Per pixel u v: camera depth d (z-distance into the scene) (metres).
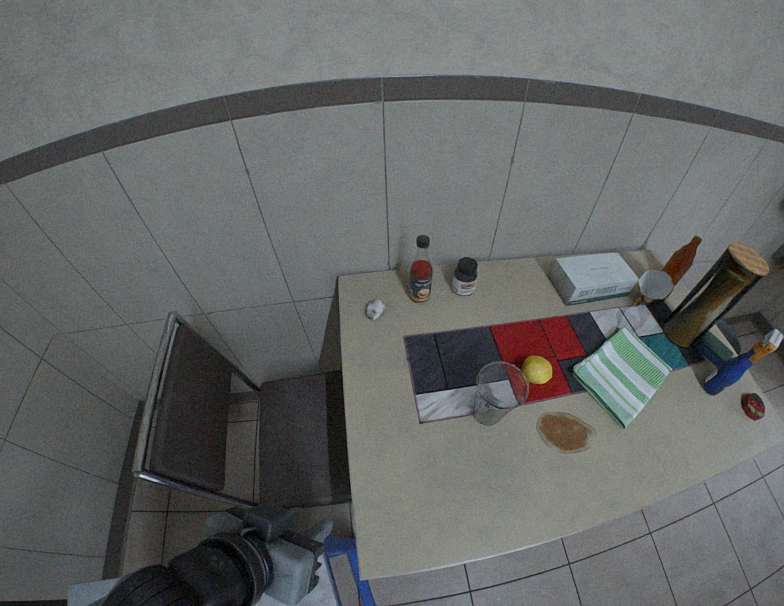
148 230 0.688
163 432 0.532
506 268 0.923
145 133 0.518
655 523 1.076
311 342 1.156
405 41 0.486
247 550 0.221
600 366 0.704
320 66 0.500
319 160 0.647
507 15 0.461
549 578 0.994
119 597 0.136
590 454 0.590
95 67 0.401
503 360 0.732
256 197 0.687
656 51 0.508
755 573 0.880
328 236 0.810
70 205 0.582
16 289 0.711
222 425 0.728
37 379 0.803
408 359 0.735
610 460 0.579
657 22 0.461
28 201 0.540
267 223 0.747
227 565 0.201
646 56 0.518
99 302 0.827
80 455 0.925
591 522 0.509
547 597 0.952
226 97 0.508
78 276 0.737
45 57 0.357
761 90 0.560
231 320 0.997
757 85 0.551
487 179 0.742
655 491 0.532
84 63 0.389
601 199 0.824
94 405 1.045
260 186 0.668
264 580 0.217
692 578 0.921
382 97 0.563
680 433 0.602
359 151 0.646
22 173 0.490
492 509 0.537
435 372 0.714
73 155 0.503
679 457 0.569
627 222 0.904
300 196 0.707
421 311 0.823
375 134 0.622
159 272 0.793
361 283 0.885
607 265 0.834
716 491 1.121
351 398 0.678
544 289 0.872
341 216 0.769
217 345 1.087
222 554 0.208
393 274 0.906
